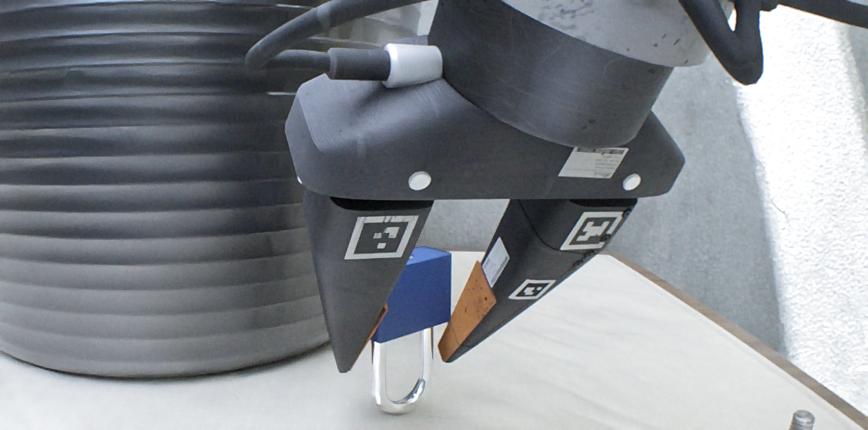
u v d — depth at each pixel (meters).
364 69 0.148
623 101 0.128
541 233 0.197
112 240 0.274
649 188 0.174
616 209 0.185
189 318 0.290
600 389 0.281
